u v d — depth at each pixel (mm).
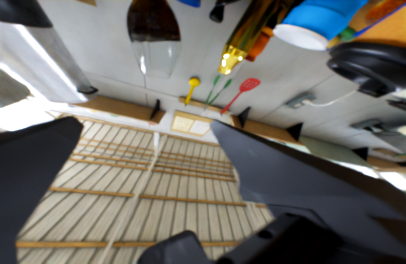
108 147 2767
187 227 1801
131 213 1756
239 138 61
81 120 2831
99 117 1023
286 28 133
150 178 2436
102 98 725
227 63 327
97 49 479
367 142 957
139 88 653
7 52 263
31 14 248
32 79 328
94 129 2824
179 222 1831
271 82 539
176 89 636
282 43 398
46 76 334
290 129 856
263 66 475
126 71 562
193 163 3170
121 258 1332
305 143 848
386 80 82
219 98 666
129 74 576
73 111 972
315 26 121
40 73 322
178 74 549
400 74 76
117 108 699
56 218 1476
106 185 2025
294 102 597
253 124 775
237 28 260
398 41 70
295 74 493
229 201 2455
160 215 1864
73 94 419
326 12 112
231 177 3213
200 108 767
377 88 105
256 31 254
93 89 495
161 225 1728
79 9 369
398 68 75
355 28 242
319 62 441
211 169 3277
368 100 576
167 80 587
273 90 578
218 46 425
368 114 664
